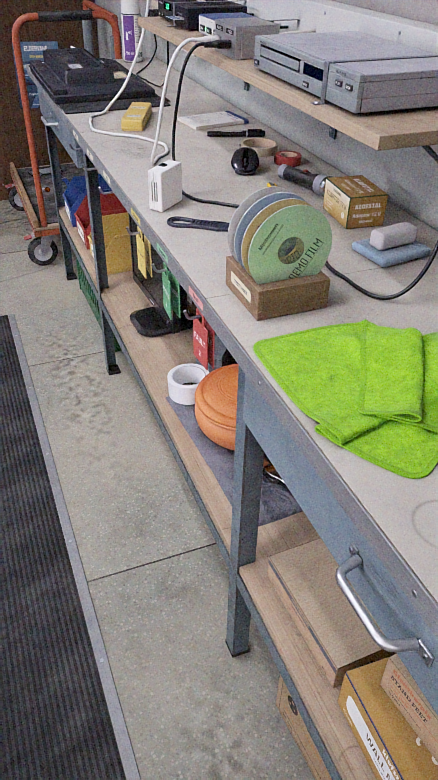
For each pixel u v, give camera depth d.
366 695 0.864
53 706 1.228
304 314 0.856
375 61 0.864
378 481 0.608
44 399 1.990
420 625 0.564
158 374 1.594
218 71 1.810
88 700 1.237
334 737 0.901
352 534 0.651
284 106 1.497
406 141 0.777
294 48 0.938
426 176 1.088
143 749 1.169
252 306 0.842
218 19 1.155
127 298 1.899
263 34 1.114
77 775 1.130
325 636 0.966
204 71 1.906
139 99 1.774
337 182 1.108
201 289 0.907
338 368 0.751
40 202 2.515
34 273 2.666
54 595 1.425
